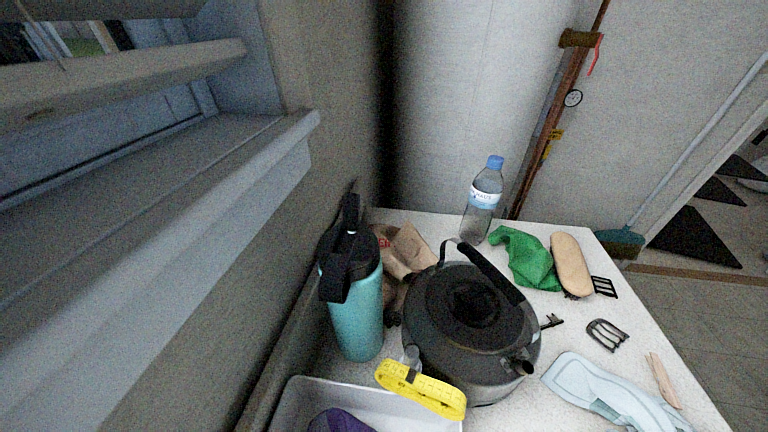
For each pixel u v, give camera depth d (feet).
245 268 0.852
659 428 0.910
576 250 1.675
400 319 1.405
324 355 1.278
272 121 0.926
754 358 4.010
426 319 1.115
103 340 0.435
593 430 1.052
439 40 1.983
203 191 0.564
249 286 0.883
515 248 1.685
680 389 1.167
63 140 0.591
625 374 1.215
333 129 1.538
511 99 2.144
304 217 1.261
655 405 0.953
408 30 2.139
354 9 1.706
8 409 0.297
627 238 4.572
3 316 0.332
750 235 6.235
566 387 1.154
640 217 4.563
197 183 0.590
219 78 0.937
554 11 1.815
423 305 1.167
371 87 2.428
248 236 0.787
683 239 5.987
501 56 1.928
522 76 2.044
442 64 2.062
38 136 0.552
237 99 0.977
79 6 0.514
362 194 2.058
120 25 0.692
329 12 1.315
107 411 0.452
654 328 1.393
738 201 5.259
